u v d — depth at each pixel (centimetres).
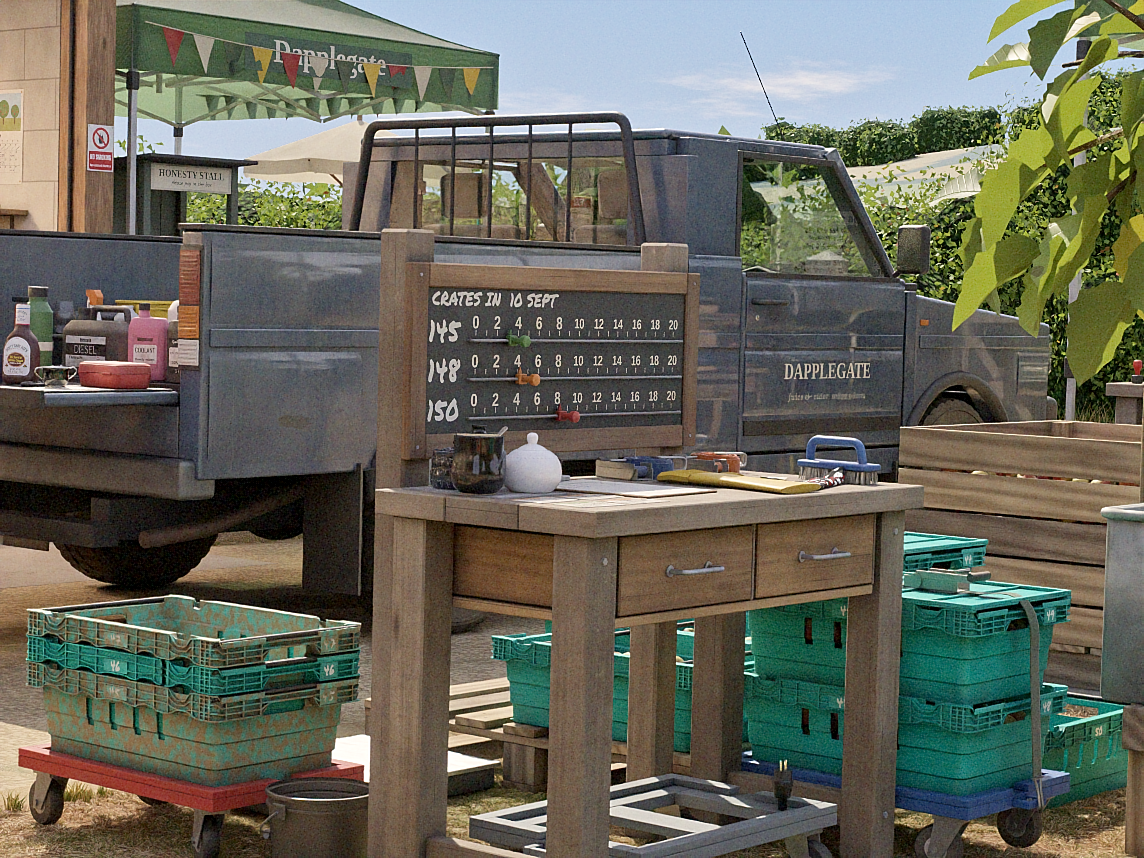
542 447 435.1
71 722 499.0
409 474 444.6
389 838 438.1
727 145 909.6
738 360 916.2
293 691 482.0
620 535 407.6
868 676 477.7
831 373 962.7
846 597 495.0
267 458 735.5
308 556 780.2
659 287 494.0
